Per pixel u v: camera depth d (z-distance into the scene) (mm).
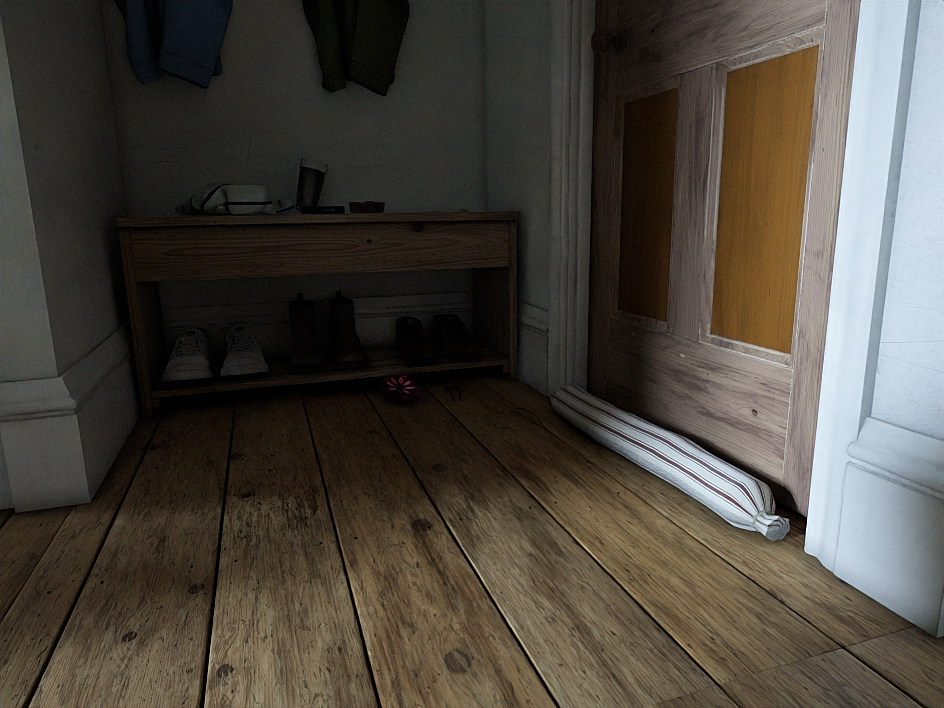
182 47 1623
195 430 1455
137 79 1702
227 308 1878
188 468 1236
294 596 817
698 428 1217
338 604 799
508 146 1856
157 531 991
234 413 1641
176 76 1656
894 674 665
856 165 780
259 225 1541
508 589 825
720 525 983
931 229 711
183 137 1763
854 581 816
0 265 1005
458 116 1996
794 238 975
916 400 744
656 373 1334
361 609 788
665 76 1225
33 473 1056
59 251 1127
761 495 961
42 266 1032
